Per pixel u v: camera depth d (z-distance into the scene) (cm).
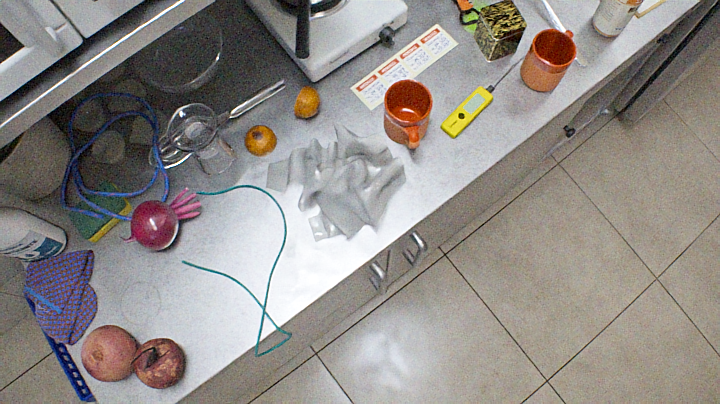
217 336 86.4
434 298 174.5
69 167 94.2
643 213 181.9
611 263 176.8
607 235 179.8
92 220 89.2
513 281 175.7
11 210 77.2
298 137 96.6
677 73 145.0
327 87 99.6
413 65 100.4
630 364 166.6
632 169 186.8
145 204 85.6
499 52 98.3
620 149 189.2
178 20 58.1
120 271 89.7
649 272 175.6
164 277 89.4
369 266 101.4
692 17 128.2
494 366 167.6
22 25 41.8
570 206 183.1
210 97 99.4
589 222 181.3
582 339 169.5
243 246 90.8
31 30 42.7
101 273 89.6
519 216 182.3
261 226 91.8
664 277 174.9
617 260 177.1
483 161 94.8
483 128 96.7
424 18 103.9
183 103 99.1
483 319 172.2
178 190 94.0
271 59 101.5
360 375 167.5
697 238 178.8
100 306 87.9
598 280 175.2
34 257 86.8
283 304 87.9
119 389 83.7
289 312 87.5
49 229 85.8
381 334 171.3
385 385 166.5
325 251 90.4
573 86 99.1
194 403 107.8
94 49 54.6
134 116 98.5
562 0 105.1
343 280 89.1
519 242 179.6
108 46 54.7
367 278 119.3
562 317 171.8
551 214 182.4
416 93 92.0
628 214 181.9
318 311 112.2
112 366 77.6
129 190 94.1
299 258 90.1
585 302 173.1
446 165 94.7
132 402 83.1
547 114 97.4
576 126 168.7
